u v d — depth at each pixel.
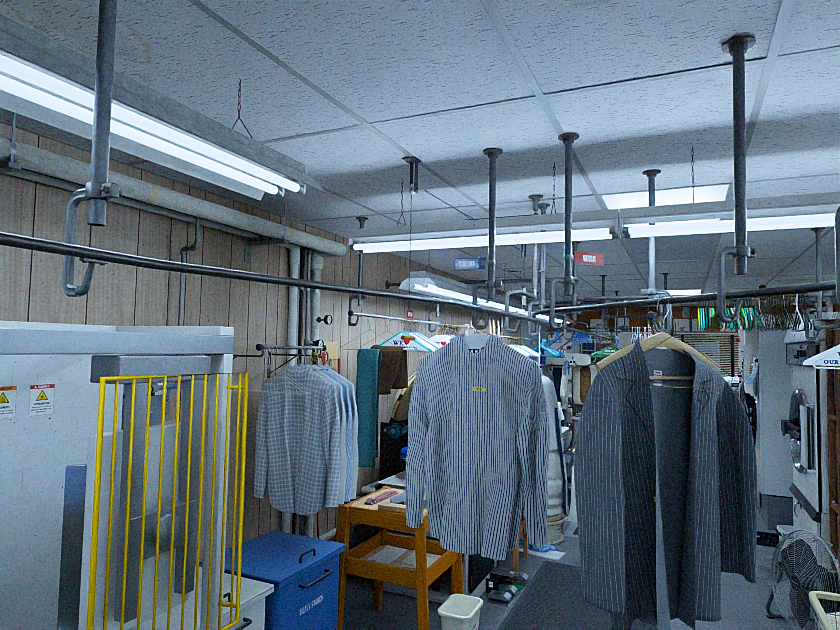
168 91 1.789
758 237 3.843
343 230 3.897
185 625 2.195
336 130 2.083
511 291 2.668
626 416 1.576
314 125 2.044
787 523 5.140
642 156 2.293
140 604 1.530
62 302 2.276
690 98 1.763
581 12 1.328
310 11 1.346
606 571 1.454
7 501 1.778
